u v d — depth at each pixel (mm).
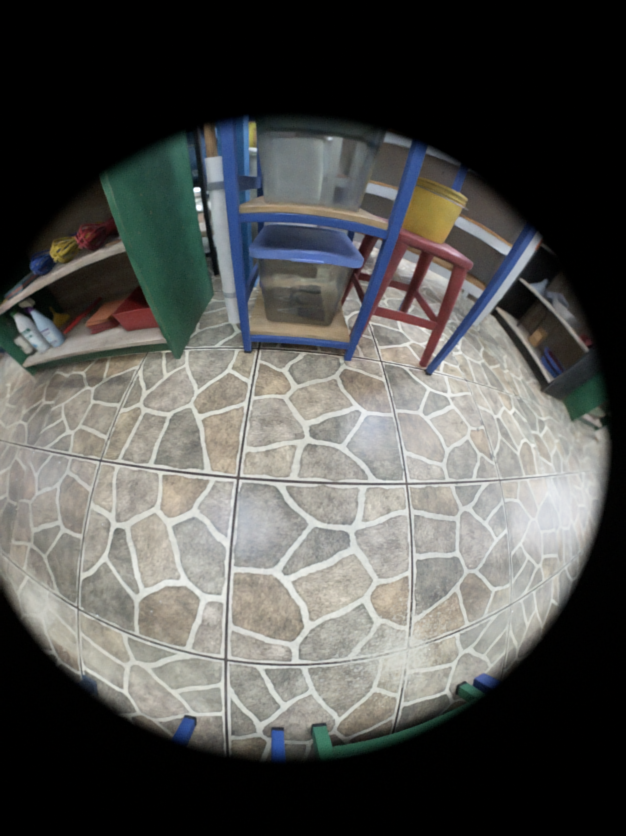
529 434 614
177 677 263
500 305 1020
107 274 609
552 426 663
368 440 549
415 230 350
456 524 453
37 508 381
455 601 360
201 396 581
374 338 743
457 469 524
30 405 540
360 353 695
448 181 457
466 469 525
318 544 432
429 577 395
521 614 301
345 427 562
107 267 578
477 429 594
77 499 419
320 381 625
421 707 219
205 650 307
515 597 334
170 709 210
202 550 411
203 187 498
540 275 631
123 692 205
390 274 428
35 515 370
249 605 366
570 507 456
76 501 416
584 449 628
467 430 588
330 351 687
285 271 916
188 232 473
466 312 1034
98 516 411
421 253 506
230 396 585
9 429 480
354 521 457
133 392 580
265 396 590
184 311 608
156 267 394
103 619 296
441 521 457
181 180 313
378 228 287
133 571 368
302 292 717
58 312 669
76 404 552
